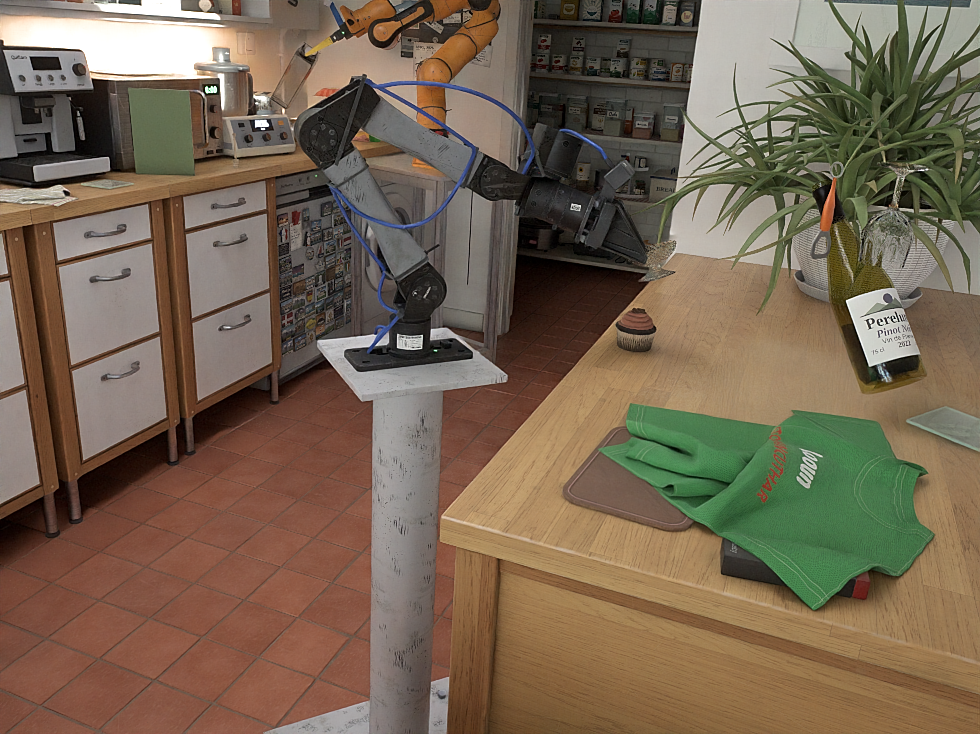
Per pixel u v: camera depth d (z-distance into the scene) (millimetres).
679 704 831
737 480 870
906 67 1478
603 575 782
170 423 2640
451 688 917
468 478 2742
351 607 2093
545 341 4051
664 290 1666
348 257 3519
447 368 1266
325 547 2329
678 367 1263
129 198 2296
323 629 2010
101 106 2488
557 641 863
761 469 890
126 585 2123
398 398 1268
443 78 3024
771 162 1539
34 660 1860
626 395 1149
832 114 1440
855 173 1371
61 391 2216
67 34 2771
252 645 1944
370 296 3762
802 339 1425
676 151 5179
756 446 1016
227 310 2804
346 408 3195
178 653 1906
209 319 2726
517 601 866
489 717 931
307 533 2388
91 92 2386
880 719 755
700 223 1954
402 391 1185
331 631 2007
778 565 747
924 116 1474
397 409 1274
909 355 1066
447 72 3029
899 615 726
